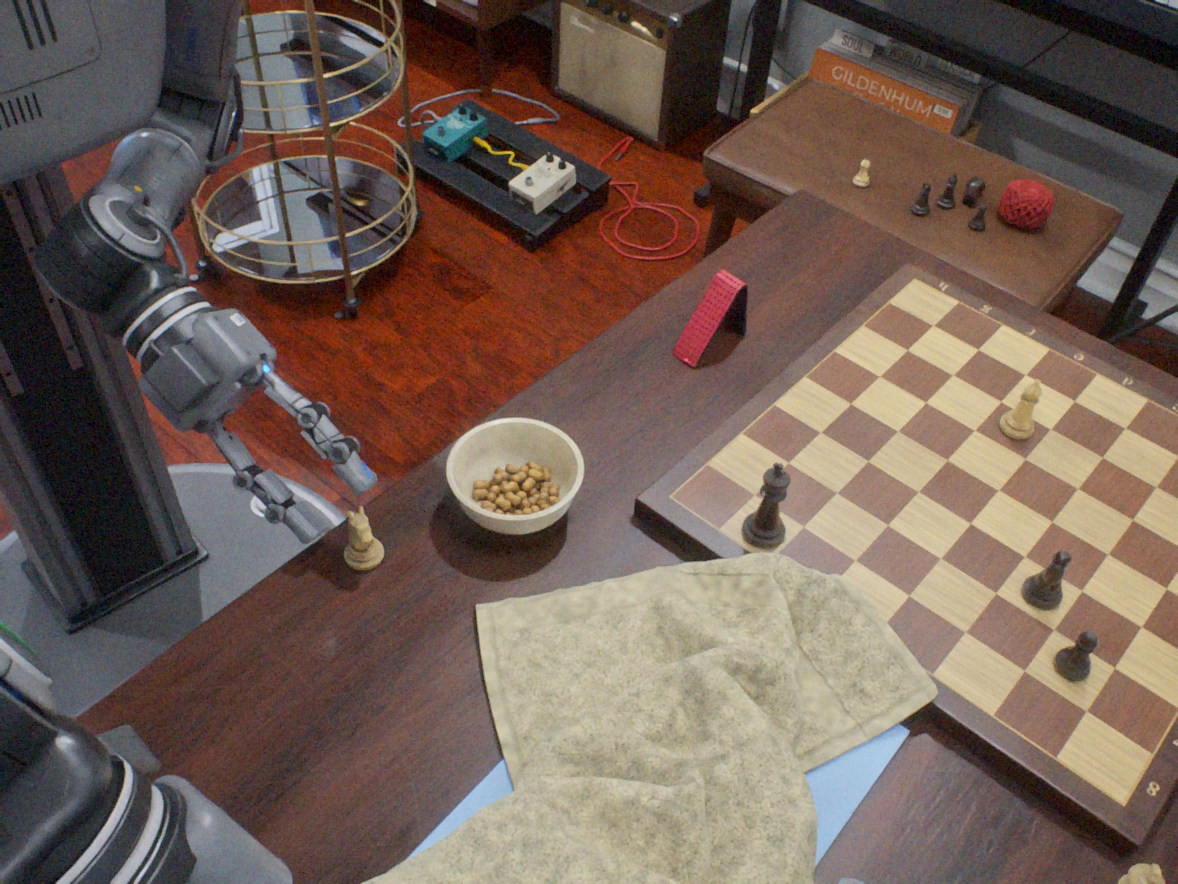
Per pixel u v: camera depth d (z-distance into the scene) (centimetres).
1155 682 76.8
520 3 250.7
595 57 252.0
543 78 272.9
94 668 129.9
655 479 89.3
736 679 73.2
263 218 213.5
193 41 92.8
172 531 136.2
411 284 218.6
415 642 78.0
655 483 86.4
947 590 81.0
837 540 83.6
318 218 214.4
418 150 239.9
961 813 71.7
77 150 78.6
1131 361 101.9
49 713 35.1
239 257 205.4
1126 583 82.3
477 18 246.6
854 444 90.3
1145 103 204.7
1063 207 169.1
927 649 77.6
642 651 77.5
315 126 181.4
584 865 63.1
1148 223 216.5
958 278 108.6
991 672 76.6
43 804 34.9
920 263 109.9
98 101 77.7
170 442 188.0
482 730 73.8
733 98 250.2
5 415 110.3
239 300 212.8
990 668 76.8
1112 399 95.5
